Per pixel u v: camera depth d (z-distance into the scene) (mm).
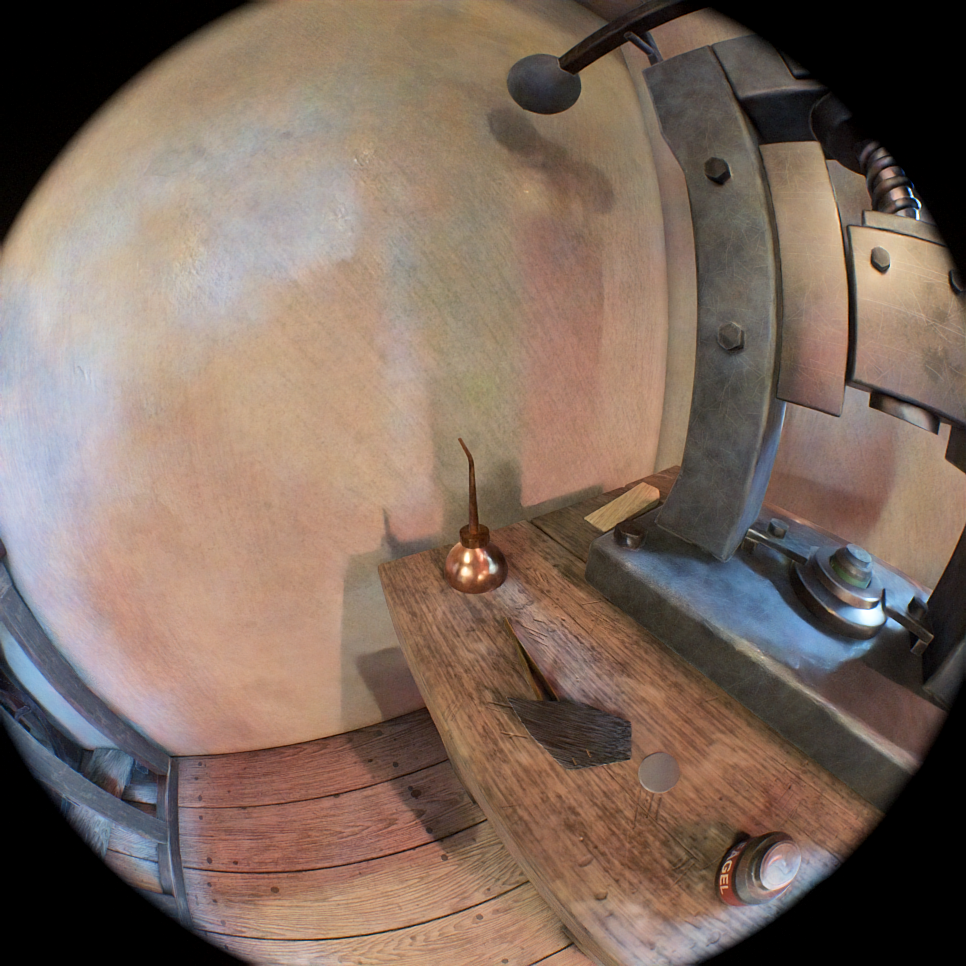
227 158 184
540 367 563
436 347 461
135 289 202
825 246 74
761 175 79
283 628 493
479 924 188
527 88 204
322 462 441
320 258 330
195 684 419
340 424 435
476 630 232
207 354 303
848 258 66
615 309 600
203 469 349
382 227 349
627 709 152
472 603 261
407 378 458
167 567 349
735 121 62
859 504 319
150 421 283
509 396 554
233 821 315
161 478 315
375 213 335
